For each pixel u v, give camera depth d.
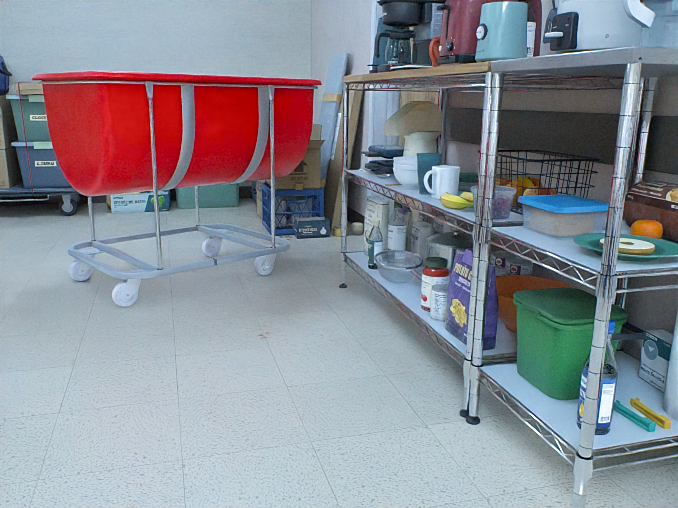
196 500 1.275
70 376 1.828
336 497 1.290
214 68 4.780
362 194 3.866
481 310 1.517
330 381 1.819
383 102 3.570
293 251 3.351
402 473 1.376
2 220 4.063
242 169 2.726
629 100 0.997
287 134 2.755
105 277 2.825
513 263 1.994
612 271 1.068
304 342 2.106
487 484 1.341
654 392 1.428
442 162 2.709
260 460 1.418
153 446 1.469
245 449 1.462
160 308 2.423
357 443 1.494
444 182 1.833
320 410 1.649
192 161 2.499
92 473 1.361
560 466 1.411
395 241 2.409
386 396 1.732
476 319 1.530
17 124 3.997
